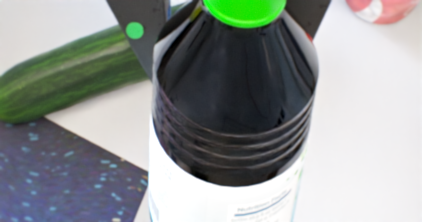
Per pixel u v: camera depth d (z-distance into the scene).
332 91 0.710
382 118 0.708
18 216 0.689
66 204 0.691
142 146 0.701
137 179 0.695
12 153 0.696
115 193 0.693
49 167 0.695
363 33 0.717
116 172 0.696
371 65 0.713
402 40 0.717
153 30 0.417
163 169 0.401
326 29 0.717
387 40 0.717
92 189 0.693
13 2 0.715
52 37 0.712
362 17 0.708
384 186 0.700
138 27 0.416
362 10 0.696
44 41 0.711
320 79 0.711
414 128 0.707
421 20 0.719
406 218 0.697
